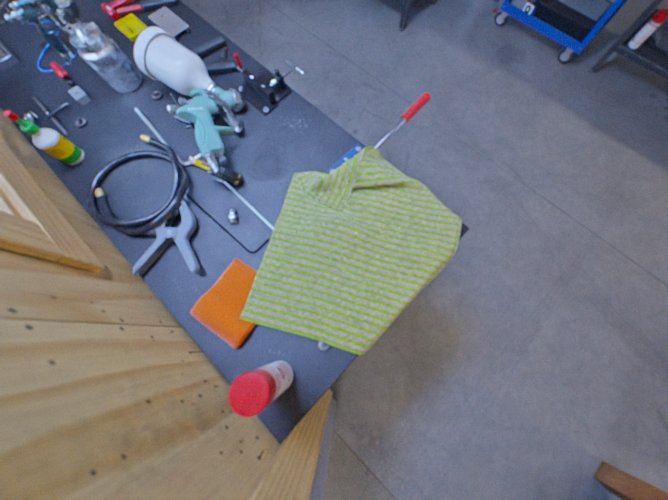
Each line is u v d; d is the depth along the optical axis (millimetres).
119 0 984
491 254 1671
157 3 980
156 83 895
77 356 374
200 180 786
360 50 2180
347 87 2068
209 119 748
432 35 2226
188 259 674
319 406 1034
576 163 1860
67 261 508
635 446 1369
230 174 718
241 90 875
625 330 1535
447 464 1350
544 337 1526
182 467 367
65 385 327
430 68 2120
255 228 741
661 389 1445
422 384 1458
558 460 1353
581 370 1474
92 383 359
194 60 778
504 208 1762
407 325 1548
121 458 312
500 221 1735
